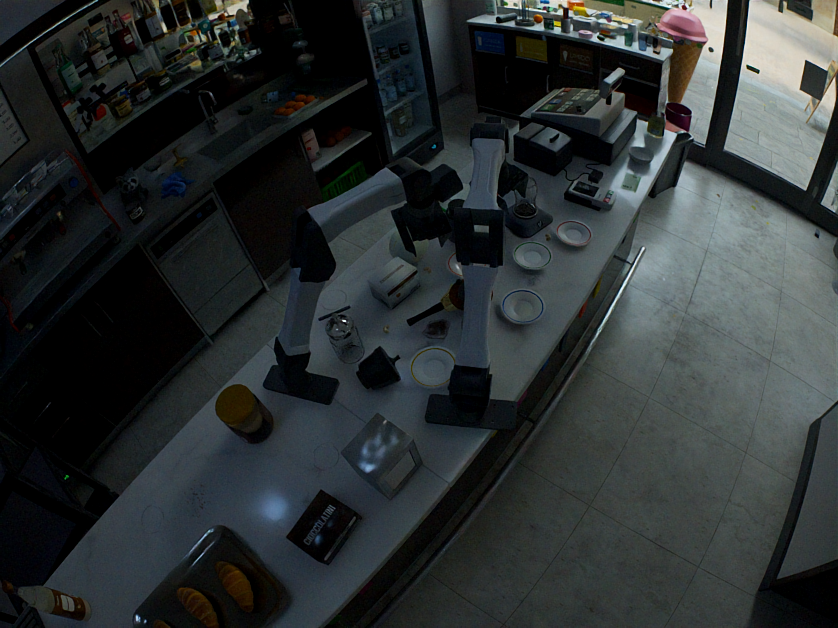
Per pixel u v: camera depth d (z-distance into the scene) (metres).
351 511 0.808
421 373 1.043
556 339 1.049
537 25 2.730
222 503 0.907
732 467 1.513
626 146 1.529
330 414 1.020
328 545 0.768
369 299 1.223
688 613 1.184
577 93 1.564
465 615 1.405
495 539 1.584
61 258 1.573
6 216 1.264
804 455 1.399
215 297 2.330
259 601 0.750
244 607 0.719
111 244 1.754
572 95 1.560
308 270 0.814
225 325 2.536
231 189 2.084
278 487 0.920
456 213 0.781
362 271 1.295
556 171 1.429
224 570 0.759
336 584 0.767
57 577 0.777
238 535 0.854
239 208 2.179
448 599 1.458
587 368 1.987
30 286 1.508
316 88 2.403
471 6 3.189
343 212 0.799
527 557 1.512
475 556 1.554
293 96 2.375
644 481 1.596
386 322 1.164
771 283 2.058
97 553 0.831
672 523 1.449
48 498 1.006
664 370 1.894
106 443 2.090
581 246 1.224
